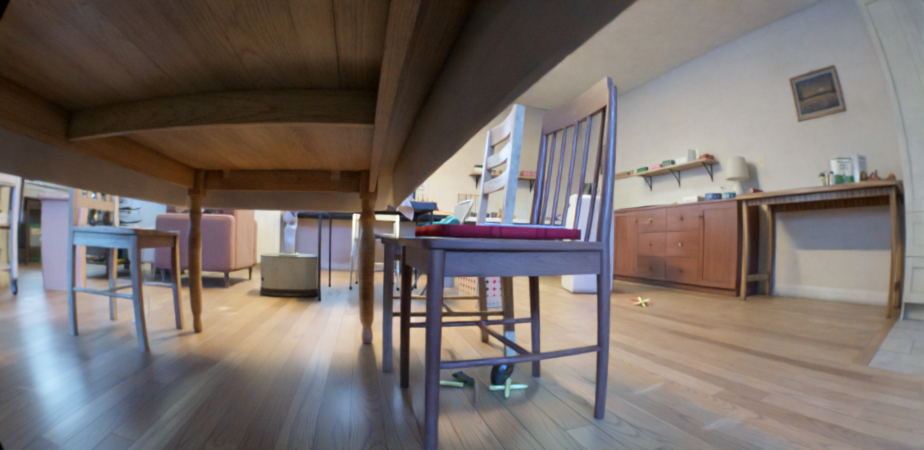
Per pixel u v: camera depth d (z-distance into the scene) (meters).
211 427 0.623
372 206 1.550
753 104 2.710
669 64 3.722
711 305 2.336
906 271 0.929
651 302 2.508
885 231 1.364
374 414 0.866
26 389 0.334
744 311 1.996
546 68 0.228
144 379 0.733
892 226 1.074
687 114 3.676
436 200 5.393
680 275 3.317
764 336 1.358
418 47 0.505
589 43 3.581
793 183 2.331
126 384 0.659
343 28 0.435
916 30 0.536
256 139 0.965
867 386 0.543
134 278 0.937
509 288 1.304
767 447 0.511
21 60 0.189
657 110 4.195
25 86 0.258
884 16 0.783
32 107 0.305
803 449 0.442
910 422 0.257
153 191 1.084
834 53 1.634
